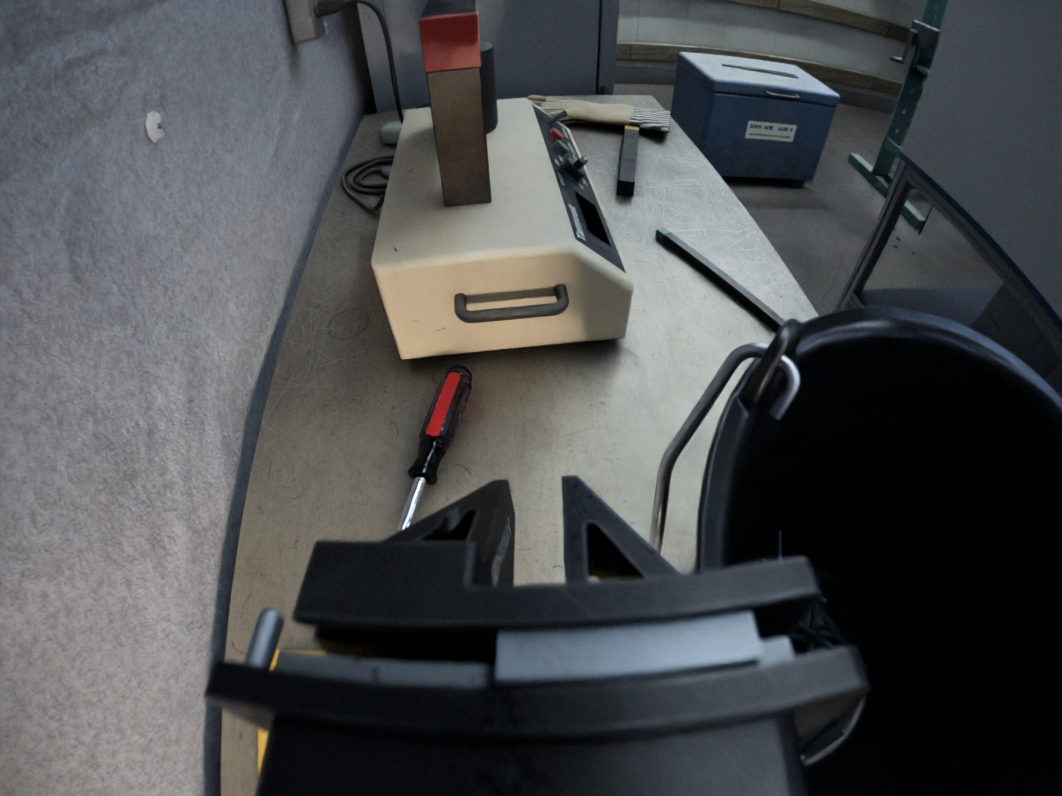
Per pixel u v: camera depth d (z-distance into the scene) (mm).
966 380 237
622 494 463
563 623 69
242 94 548
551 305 470
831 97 2011
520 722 58
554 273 478
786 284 647
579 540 110
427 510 457
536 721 58
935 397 255
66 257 268
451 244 463
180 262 439
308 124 805
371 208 765
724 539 165
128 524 317
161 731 281
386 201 519
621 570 110
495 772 55
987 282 2036
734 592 69
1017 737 149
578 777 53
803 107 2068
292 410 532
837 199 2449
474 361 569
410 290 474
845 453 307
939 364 241
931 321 233
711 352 570
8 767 128
